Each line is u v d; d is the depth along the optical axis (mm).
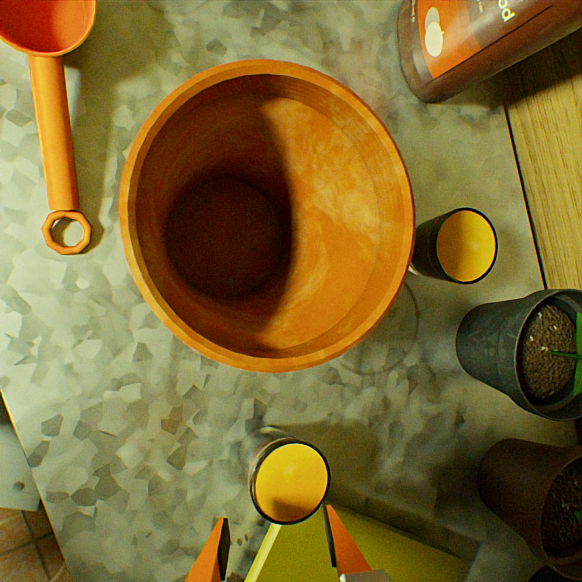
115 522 335
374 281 268
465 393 421
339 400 385
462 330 407
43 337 318
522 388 364
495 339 362
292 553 346
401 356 401
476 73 341
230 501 360
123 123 328
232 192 346
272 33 358
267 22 356
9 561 1096
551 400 377
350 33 377
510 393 351
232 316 294
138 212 238
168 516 346
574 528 378
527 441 418
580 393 376
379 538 367
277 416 369
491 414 431
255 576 342
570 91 382
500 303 390
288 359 237
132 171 210
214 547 237
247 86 240
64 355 322
